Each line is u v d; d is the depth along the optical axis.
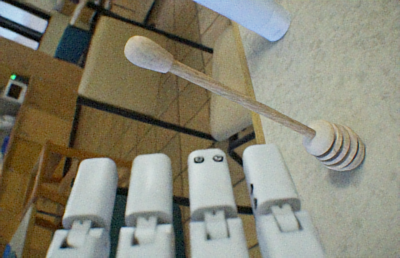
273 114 0.200
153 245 0.090
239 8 0.329
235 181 1.574
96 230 0.098
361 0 0.278
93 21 7.786
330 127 0.215
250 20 0.340
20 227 1.707
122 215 0.641
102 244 0.095
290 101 0.316
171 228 0.098
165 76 2.760
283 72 0.339
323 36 0.306
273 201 0.103
